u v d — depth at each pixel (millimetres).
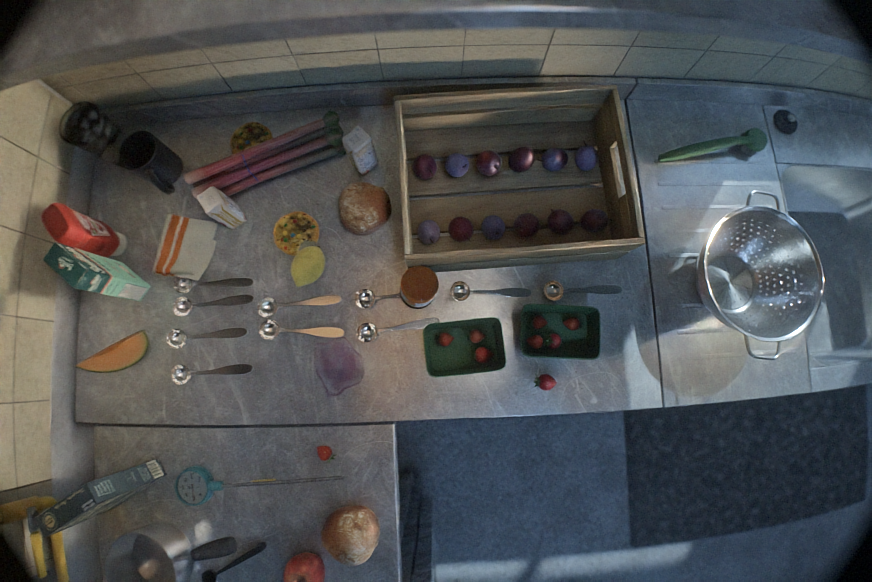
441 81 811
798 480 1585
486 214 822
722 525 1564
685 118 864
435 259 704
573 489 1600
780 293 753
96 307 807
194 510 748
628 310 802
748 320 758
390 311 804
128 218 836
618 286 806
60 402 745
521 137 846
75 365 793
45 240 725
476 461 1619
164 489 754
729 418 1629
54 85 712
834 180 915
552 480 1606
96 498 576
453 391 781
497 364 770
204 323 802
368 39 698
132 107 810
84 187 831
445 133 848
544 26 337
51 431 714
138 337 750
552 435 1632
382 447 766
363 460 763
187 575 705
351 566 734
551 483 1604
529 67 787
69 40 319
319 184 843
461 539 1574
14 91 624
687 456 1608
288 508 750
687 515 1573
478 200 826
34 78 336
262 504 751
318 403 779
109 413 775
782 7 321
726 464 1601
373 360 790
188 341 797
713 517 1570
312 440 769
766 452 1605
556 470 1612
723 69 778
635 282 811
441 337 771
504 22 332
